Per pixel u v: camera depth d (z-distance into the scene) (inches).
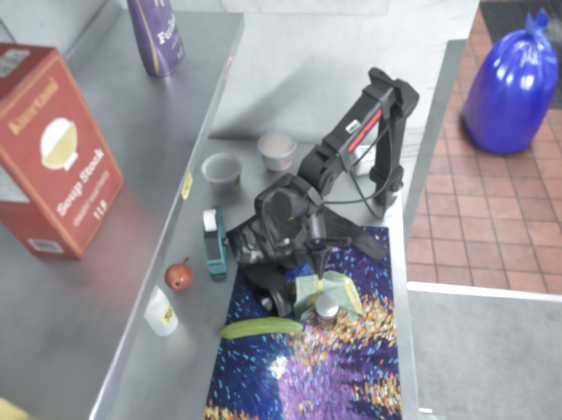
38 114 18.00
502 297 79.87
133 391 36.80
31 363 18.45
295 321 39.12
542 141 105.95
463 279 82.45
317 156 34.78
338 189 50.66
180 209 24.76
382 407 35.18
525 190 96.18
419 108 51.30
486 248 86.77
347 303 40.94
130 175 25.41
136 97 30.39
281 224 45.08
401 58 46.71
